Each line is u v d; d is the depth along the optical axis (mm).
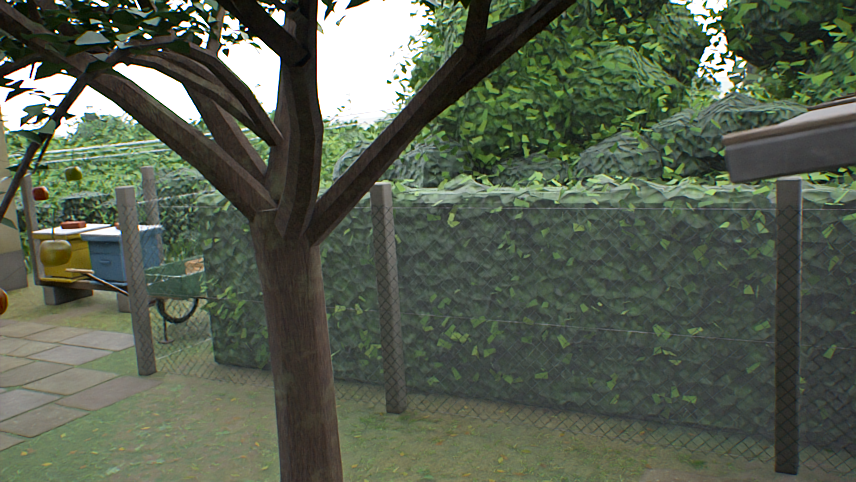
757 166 579
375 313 5291
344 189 2973
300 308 3075
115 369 6209
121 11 2123
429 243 4993
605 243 4435
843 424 3993
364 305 5324
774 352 4095
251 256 5744
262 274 3086
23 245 10808
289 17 1834
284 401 3142
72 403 5482
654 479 3857
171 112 2866
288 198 2848
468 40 2635
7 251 9617
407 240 5069
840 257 3869
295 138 2548
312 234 3045
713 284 4173
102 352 6698
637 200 4317
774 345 4089
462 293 4939
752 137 580
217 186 2954
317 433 3154
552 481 3898
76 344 6997
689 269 4224
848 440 3995
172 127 2844
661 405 4438
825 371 3992
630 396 4518
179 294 6641
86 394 5653
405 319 5182
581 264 4137
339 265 5369
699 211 4140
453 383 5086
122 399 5505
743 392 4207
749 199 4041
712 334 4233
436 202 4920
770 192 4016
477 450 4312
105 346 6870
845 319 3573
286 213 2903
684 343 3945
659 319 4360
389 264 4746
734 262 4094
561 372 4703
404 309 5172
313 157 2620
